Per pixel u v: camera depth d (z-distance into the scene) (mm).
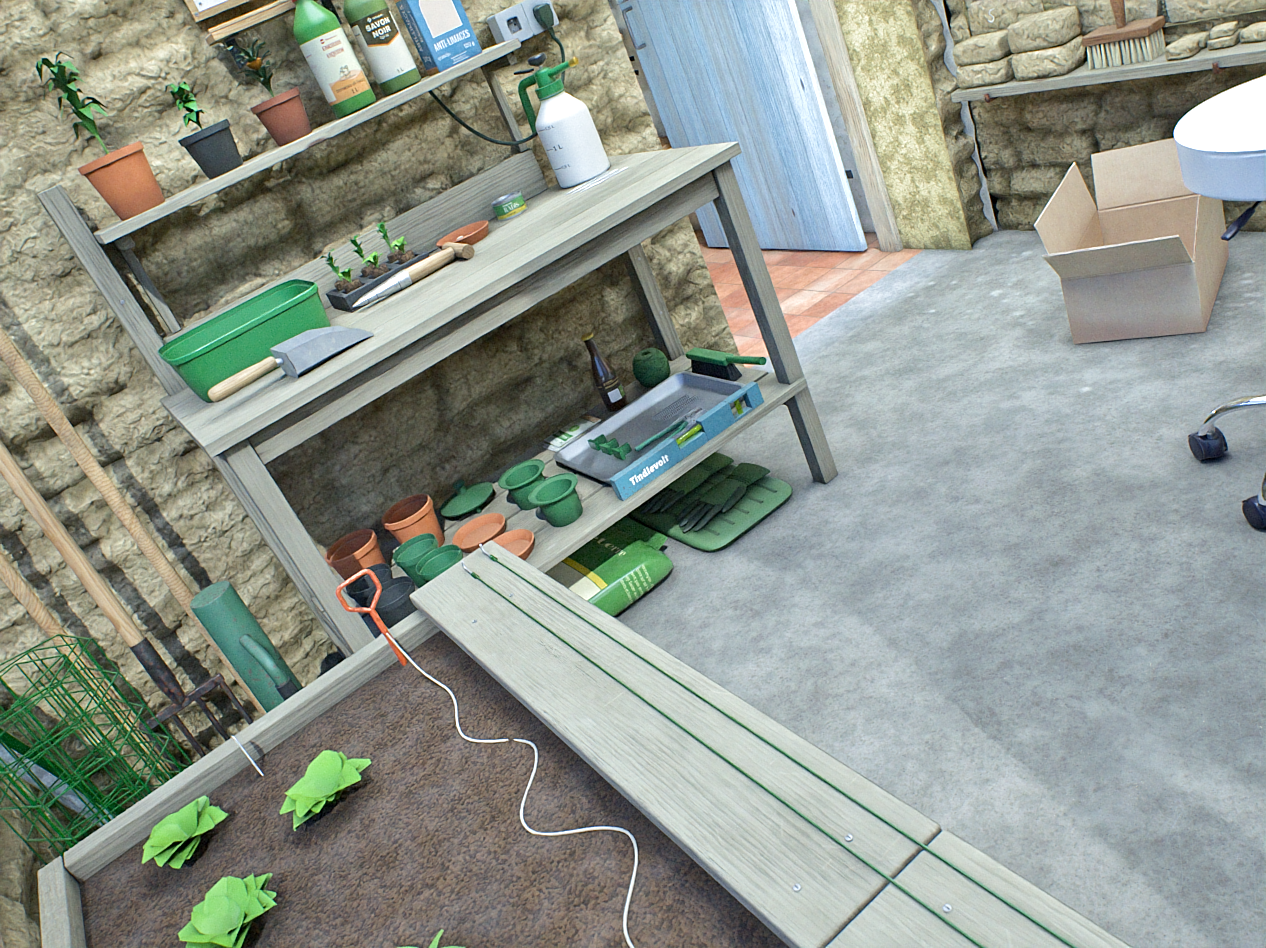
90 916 1422
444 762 1412
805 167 3539
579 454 2345
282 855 1374
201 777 1562
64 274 1952
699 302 2727
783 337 2197
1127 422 2108
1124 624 1640
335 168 2197
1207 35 2369
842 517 2210
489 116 2323
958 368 2585
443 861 1243
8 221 1886
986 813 1438
